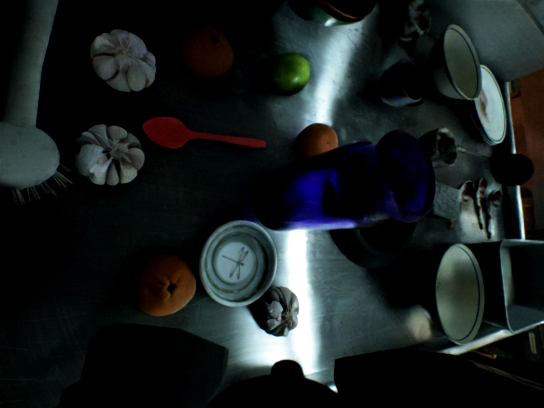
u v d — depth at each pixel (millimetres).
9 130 211
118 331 99
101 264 269
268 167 388
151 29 323
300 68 367
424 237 576
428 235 585
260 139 386
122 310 273
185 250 314
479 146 784
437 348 503
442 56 581
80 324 254
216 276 319
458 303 548
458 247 521
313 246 414
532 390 2150
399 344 492
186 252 314
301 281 395
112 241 276
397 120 575
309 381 75
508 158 807
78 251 260
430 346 506
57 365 242
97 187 275
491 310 541
